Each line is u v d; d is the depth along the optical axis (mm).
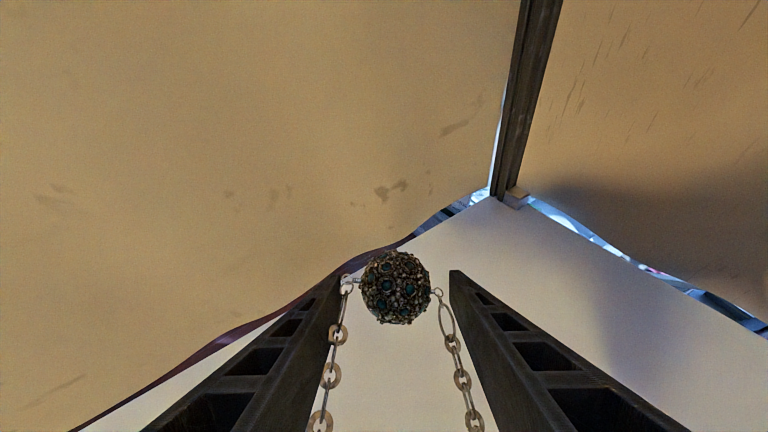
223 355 213
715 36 125
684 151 151
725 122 132
